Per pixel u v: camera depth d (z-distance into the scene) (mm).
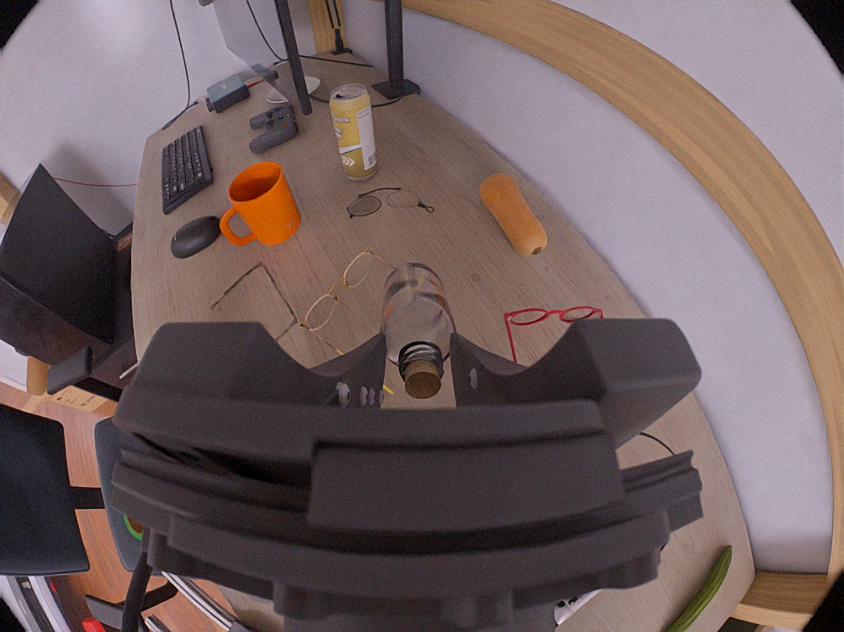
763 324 215
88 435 944
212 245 432
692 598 204
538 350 366
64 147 436
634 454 311
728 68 114
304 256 418
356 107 343
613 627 214
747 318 238
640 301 419
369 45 674
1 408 227
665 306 373
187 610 681
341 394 70
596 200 407
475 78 465
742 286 233
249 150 526
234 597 242
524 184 474
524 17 257
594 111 315
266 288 400
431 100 625
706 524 255
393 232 432
